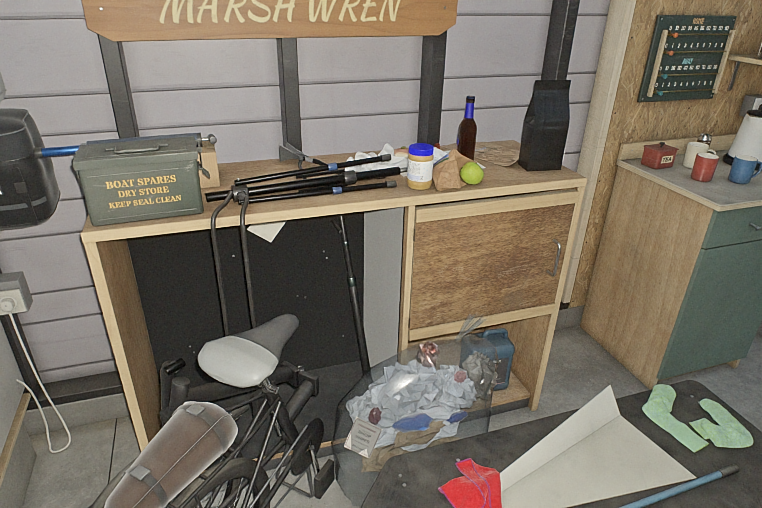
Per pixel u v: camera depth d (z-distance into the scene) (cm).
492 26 194.0
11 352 180.7
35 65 155.2
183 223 134.6
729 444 159.5
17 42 151.2
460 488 142.3
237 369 121.1
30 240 177.0
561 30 194.0
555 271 178.3
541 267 180.9
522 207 165.7
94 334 199.7
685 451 158.5
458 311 178.1
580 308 264.7
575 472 150.8
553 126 168.0
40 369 199.2
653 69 210.6
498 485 142.3
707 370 240.6
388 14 169.0
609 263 242.6
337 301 213.6
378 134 199.2
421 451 157.1
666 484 147.5
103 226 131.4
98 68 160.7
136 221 134.3
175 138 140.4
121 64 153.5
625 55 205.8
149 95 168.6
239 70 173.7
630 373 238.0
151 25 149.8
